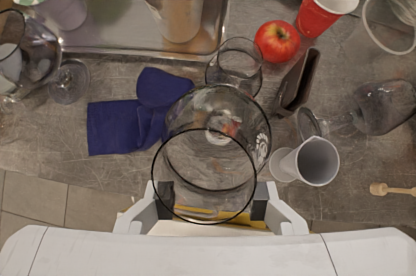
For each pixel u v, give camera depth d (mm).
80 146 412
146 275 103
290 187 420
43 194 1262
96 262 106
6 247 106
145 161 414
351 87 442
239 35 441
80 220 1260
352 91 441
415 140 438
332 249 113
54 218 1253
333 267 106
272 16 448
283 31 389
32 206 1252
